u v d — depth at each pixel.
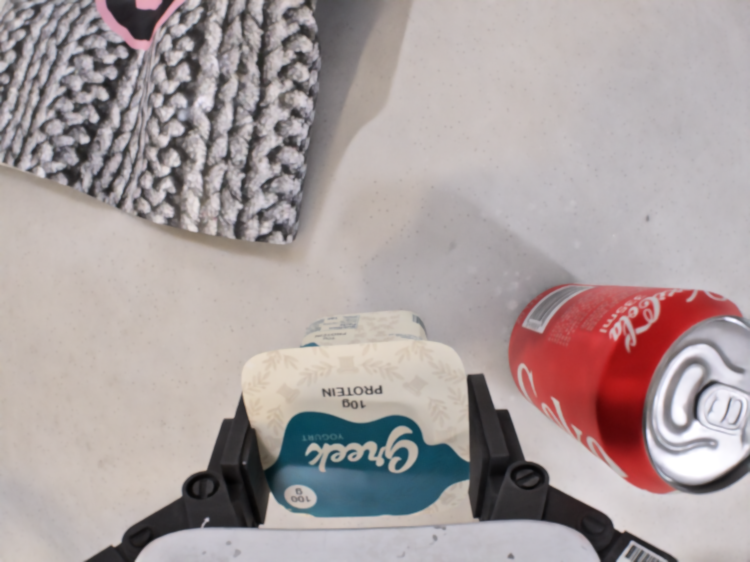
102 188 0.226
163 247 0.234
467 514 0.237
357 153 0.234
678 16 0.235
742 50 0.235
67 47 0.215
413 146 0.234
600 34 0.234
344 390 0.139
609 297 0.160
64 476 0.235
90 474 0.235
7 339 0.233
